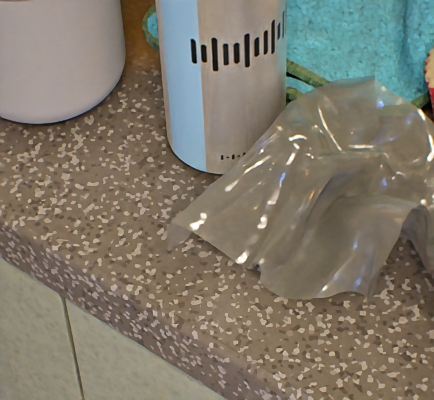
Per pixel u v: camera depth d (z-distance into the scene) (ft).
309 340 1.815
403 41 2.116
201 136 1.949
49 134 2.096
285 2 1.837
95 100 2.078
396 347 1.802
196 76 1.859
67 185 2.023
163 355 1.933
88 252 1.933
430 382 1.762
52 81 2.004
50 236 1.956
